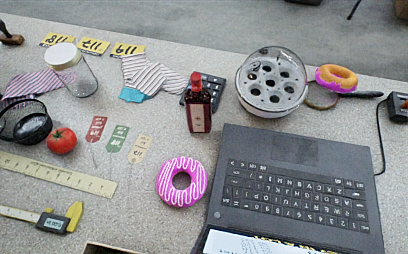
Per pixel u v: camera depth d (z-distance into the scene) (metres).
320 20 1.908
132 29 1.872
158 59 0.684
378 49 1.748
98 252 0.445
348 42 1.785
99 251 0.445
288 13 1.953
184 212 0.481
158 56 0.690
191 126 0.535
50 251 0.449
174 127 0.576
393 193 0.496
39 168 0.525
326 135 0.562
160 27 1.881
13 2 2.049
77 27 0.753
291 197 0.477
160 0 2.048
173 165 0.492
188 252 0.446
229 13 1.958
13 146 0.554
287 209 0.464
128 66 0.665
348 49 1.750
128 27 1.884
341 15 1.936
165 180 0.477
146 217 0.477
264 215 0.461
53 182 0.510
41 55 0.695
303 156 0.519
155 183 0.510
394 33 1.829
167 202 0.467
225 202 0.472
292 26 1.876
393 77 1.620
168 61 0.680
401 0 1.904
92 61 0.682
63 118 0.590
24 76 0.644
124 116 0.592
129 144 0.555
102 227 0.468
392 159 0.532
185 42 1.798
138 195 0.498
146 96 0.617
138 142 0.556
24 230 0.467
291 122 0.580
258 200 0.473
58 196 0.498
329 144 0.532
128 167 0.528
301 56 1.720
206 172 0.521
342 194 0.478
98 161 0.535
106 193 0.497
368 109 0.597
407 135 0.561
